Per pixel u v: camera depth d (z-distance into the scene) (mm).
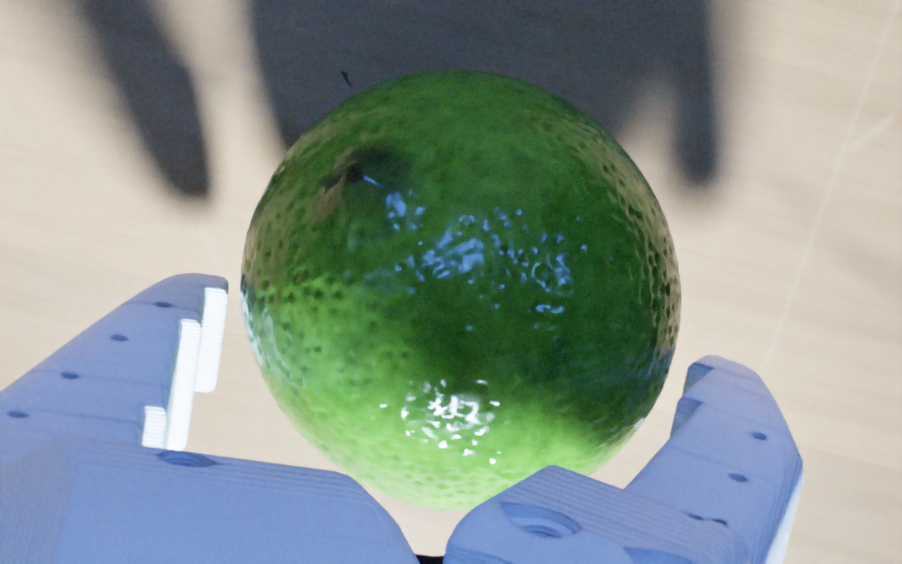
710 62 269
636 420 246
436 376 231
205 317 255
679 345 279
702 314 278
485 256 230
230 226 270
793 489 235
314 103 267
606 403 239
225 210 270
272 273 238
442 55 266
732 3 267
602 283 235
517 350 231
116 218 269
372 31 265
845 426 284
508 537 186
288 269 237
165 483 185
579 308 233
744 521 224
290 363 237
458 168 233
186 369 246
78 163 266
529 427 235
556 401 235
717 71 270
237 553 178
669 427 282
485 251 230
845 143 273
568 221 233
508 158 234
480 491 243
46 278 270
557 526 191
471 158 234
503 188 232
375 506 187
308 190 239
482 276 229
